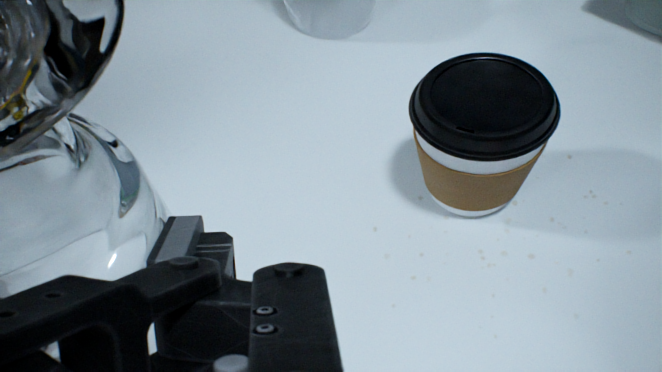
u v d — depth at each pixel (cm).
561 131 54.6
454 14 59.5
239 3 60.7
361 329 48.8
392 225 51.9
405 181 53.3
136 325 15.4
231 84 57.4
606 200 52.1
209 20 60.1
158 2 61.0
